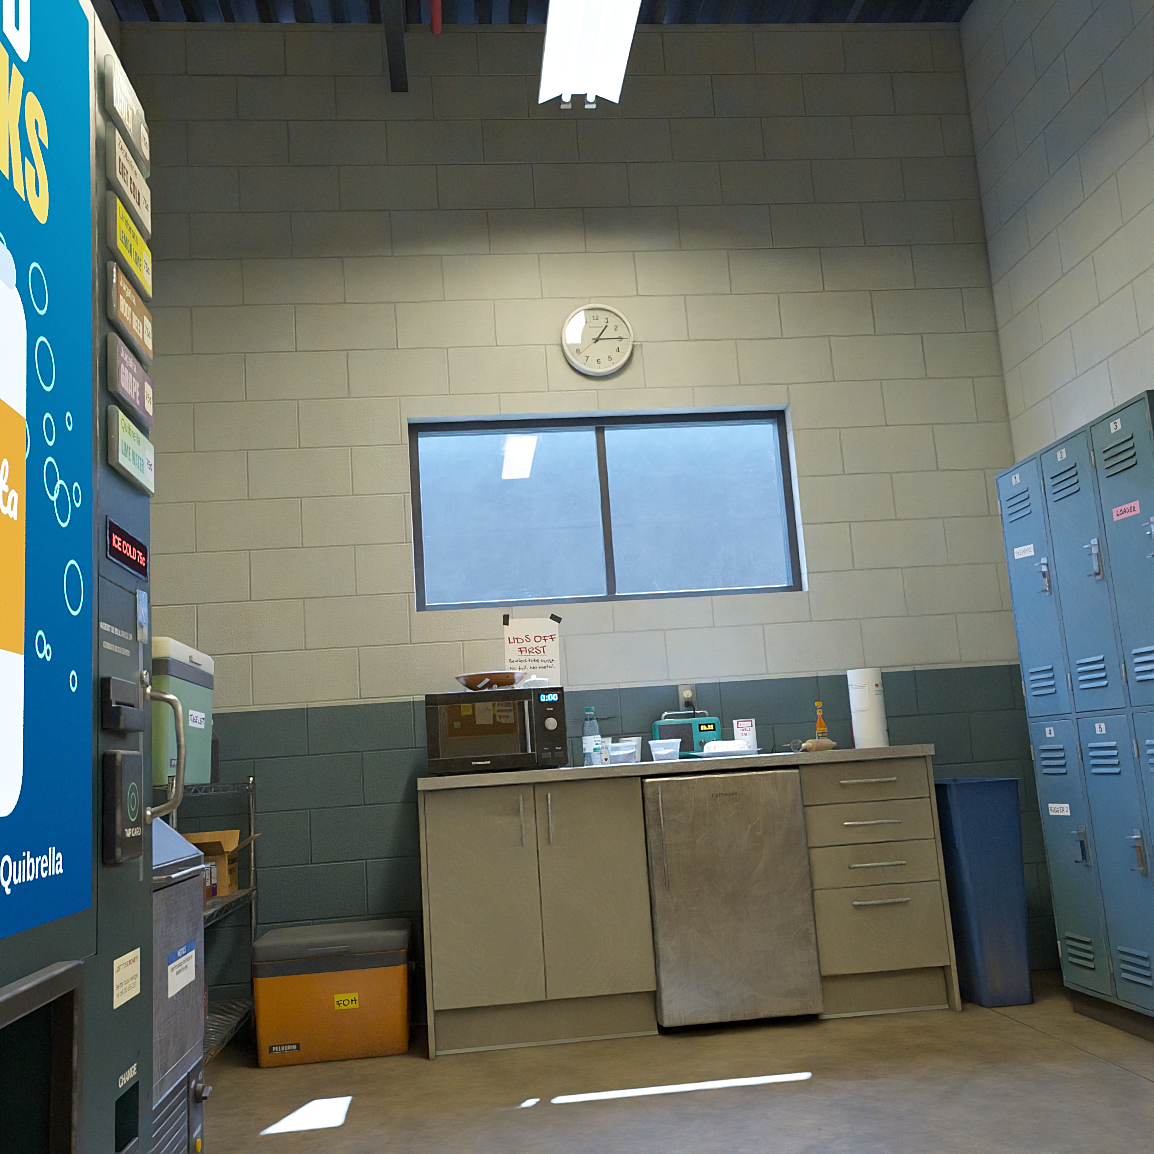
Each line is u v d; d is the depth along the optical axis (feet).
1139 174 12.919
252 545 14.798
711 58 16.601
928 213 16.518
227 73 15.849
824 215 16.358
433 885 12.528
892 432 15.905
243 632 14.602
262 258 15.455
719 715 15.009
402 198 15.791
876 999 12.989
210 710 12.377
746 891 12.710
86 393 4.106
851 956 12.832
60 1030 3.470
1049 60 14.666
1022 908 13.088
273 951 12.563
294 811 14.295
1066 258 14.466
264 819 14.245
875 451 15.834
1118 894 11.394
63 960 3.608
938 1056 11.054
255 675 14.527
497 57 16.280
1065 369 14.605
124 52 15.755
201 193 15.525
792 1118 9.464
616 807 12.858
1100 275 13.750
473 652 14.839
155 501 14.774
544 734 13.158
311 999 12.545
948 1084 10.133
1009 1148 8.471
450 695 13.130
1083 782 11.911
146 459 4.725
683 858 12.705
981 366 16.198
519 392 15.487
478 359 15.509
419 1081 11.411
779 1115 9.563
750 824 12.838
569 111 16.249
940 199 16.574
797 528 15.764
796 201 16.353
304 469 15.029
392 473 15.132
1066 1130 8.784
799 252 16.225
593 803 12.841
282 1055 12.442
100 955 3.964
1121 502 10.984
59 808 3.622
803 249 16.239
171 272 15.302
